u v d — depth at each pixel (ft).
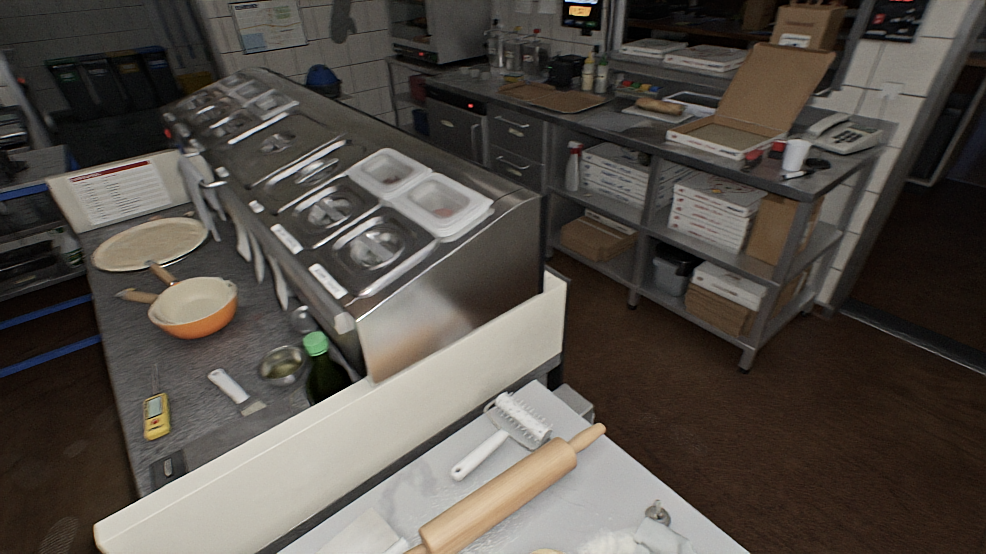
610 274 8.446
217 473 2.120
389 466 2.840
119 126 18.246
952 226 10.298
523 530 2.494
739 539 5.219
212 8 9.700
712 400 6.757
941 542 5.122
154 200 5.600
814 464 5.907
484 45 11.378
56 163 6.848
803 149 5.621
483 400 3.171
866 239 7.114
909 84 6.072
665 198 7.865
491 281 2.717
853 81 6.499
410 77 12.094
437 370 2.732
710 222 6.850
